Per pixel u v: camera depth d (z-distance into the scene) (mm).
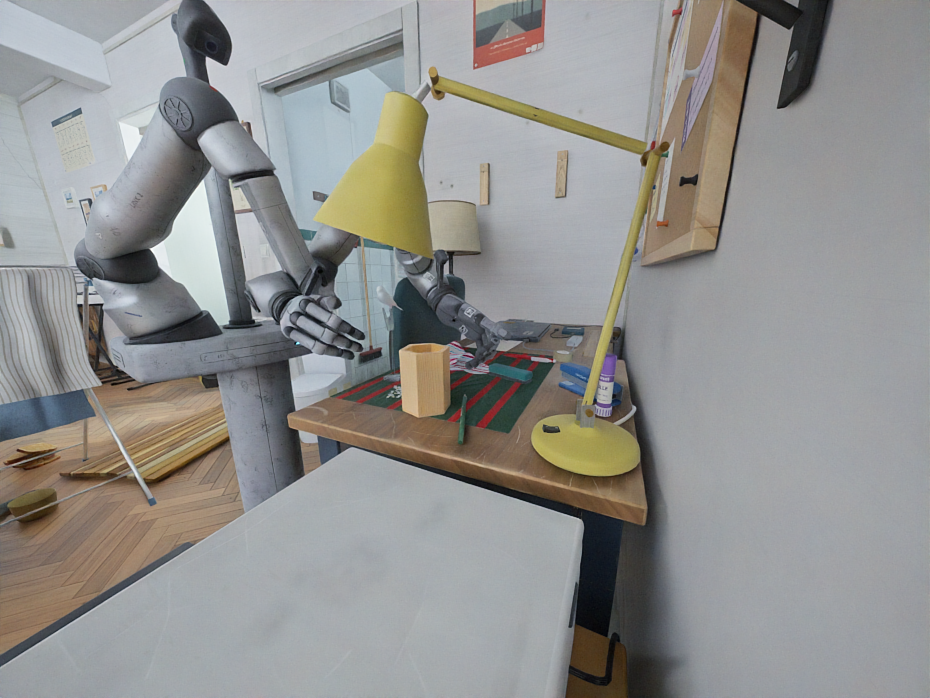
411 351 466
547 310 1439
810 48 132
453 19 1336
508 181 1386
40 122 2983
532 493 339
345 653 176
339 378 1942
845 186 110
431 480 323
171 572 224
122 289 617
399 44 1533
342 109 2411
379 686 162
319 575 221
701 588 202
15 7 2014
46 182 3207
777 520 129
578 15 1161
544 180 1326
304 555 237
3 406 1109
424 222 328
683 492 261
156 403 2416
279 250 571
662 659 275
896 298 86
